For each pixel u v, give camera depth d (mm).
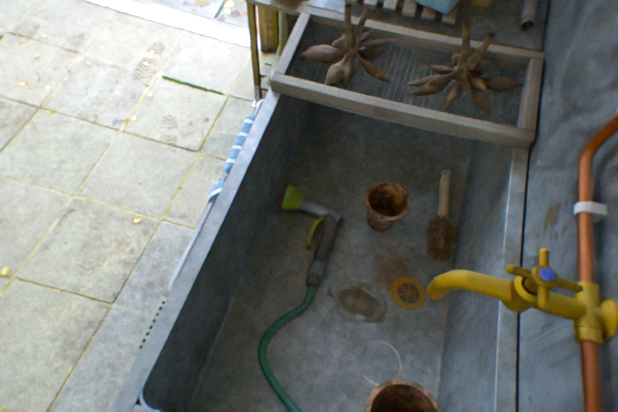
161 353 709
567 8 1002
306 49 1039
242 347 973
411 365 968
